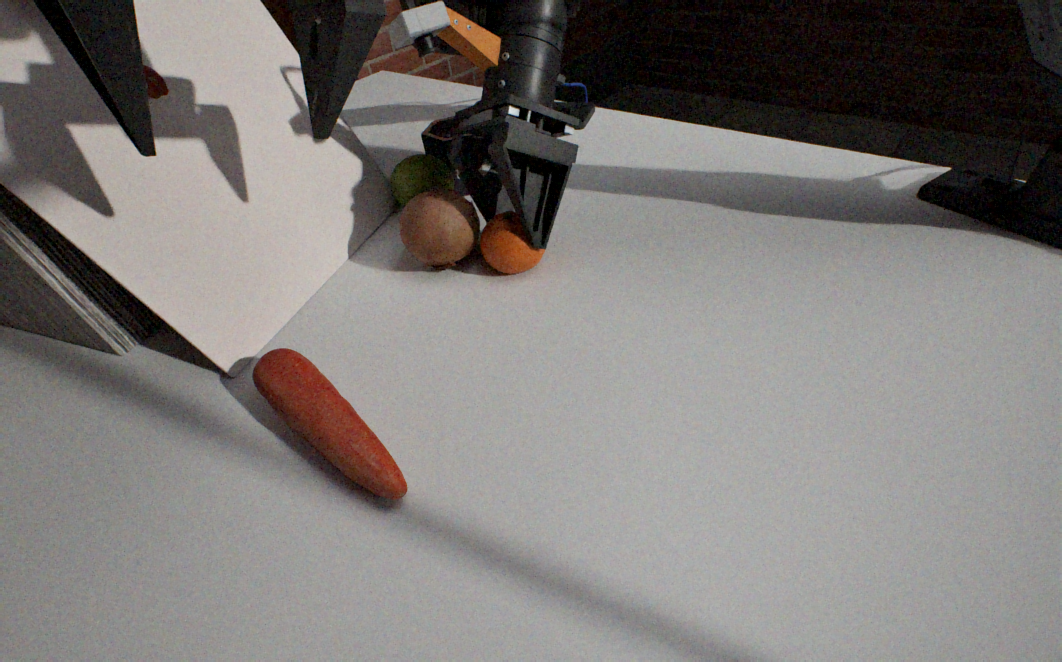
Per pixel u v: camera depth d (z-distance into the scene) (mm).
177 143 378
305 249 455
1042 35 345
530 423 329
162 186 365
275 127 449
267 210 430
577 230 491
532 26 380
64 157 320
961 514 259
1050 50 339
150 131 249
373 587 262
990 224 432
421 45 364
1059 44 326
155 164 364
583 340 380
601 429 320
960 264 399
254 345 403
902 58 2158
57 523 310
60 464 344
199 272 377
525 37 380
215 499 311
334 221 486
